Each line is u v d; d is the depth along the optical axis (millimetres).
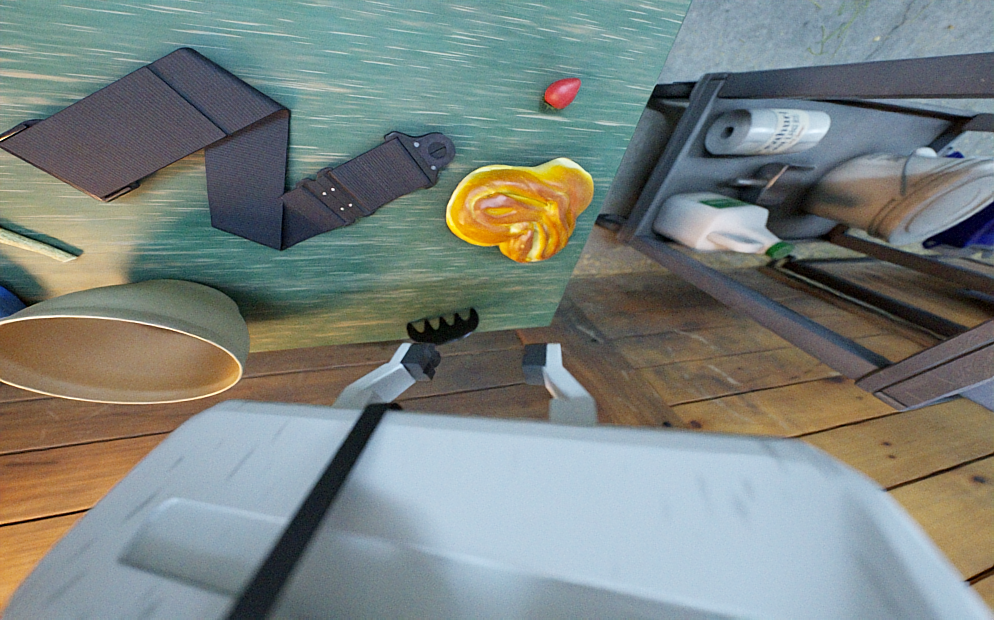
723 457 70
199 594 65
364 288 371
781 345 927
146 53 189
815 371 836
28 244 247
